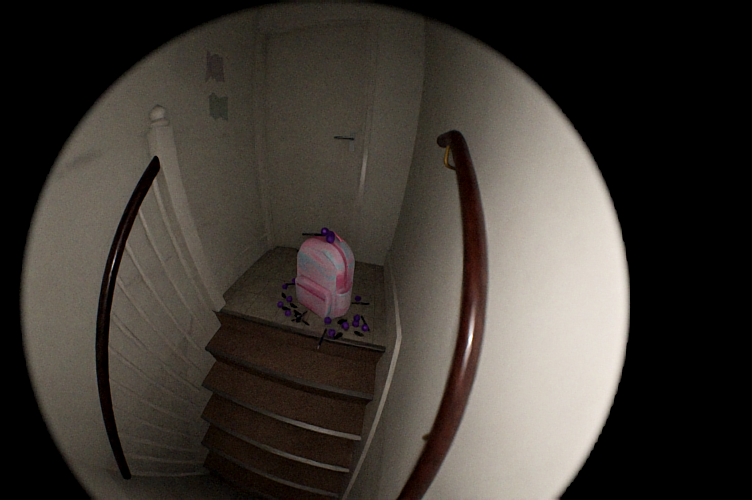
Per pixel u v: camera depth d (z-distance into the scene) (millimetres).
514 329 176
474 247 220
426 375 429
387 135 816
